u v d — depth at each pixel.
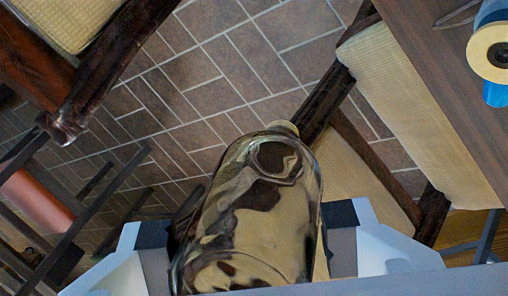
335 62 1.005
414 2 0.483
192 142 2.330
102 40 0.636
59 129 0.635
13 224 2.145
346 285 0.121
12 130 3.213
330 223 0.158
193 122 2.219
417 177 1.799
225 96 1.997
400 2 0.490
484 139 0.552
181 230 0.800
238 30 1.729
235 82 1.914
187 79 2.037
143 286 0.161
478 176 0.985
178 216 2.454
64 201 2.311
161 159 2.570
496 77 0.359
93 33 0.640
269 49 1.720
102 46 0.634
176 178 2.629
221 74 1.921
